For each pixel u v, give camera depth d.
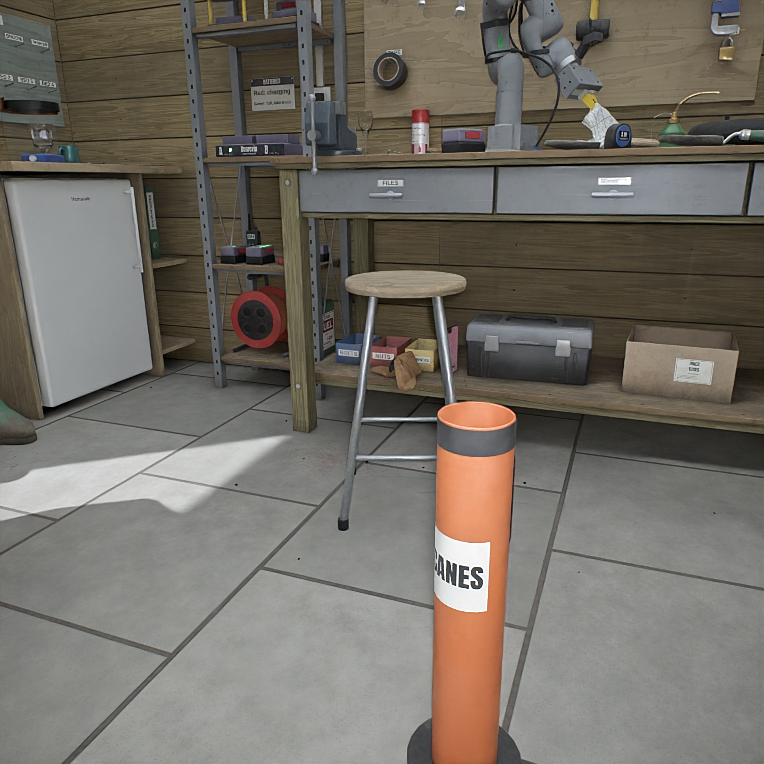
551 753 0.958
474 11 2.206
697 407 1.824
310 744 0.978
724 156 1.525
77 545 1.524
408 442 2.110
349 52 2.418
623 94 2.115
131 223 2.623
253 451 2.051
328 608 1.290
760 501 1.702
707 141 1.566
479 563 0.789
